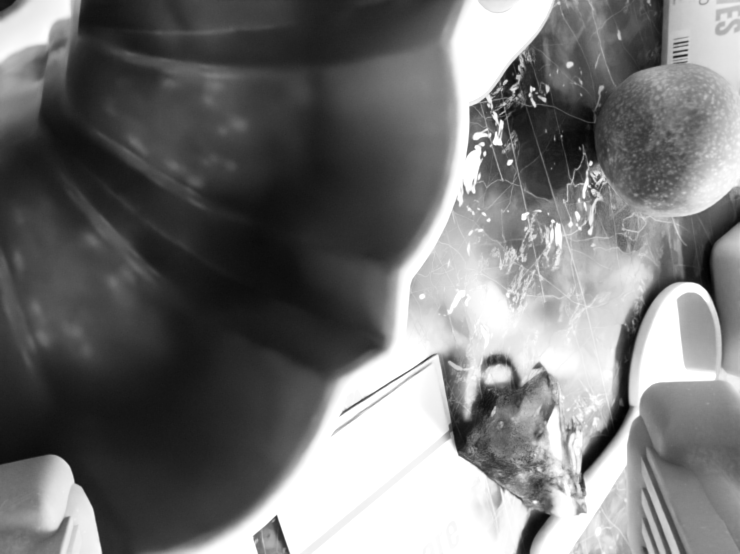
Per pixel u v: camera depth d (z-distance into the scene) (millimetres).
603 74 396
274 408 180
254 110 238
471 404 347
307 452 168
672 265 462
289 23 236
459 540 345
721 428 98
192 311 217
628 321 433
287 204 228
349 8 220
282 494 164
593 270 405
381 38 203
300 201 226
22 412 196
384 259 185
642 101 323
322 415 170
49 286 214
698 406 101
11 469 105
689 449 99
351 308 192
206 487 169
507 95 346
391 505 314
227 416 188
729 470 97
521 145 356
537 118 362
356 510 301
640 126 322
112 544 149
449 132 190
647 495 105
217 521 158
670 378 452
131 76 219
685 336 460
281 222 222
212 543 154
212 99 236
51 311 213
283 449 170
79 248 218
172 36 232
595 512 409
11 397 199
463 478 348
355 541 302
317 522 288
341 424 294
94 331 218
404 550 322
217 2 232
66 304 216
